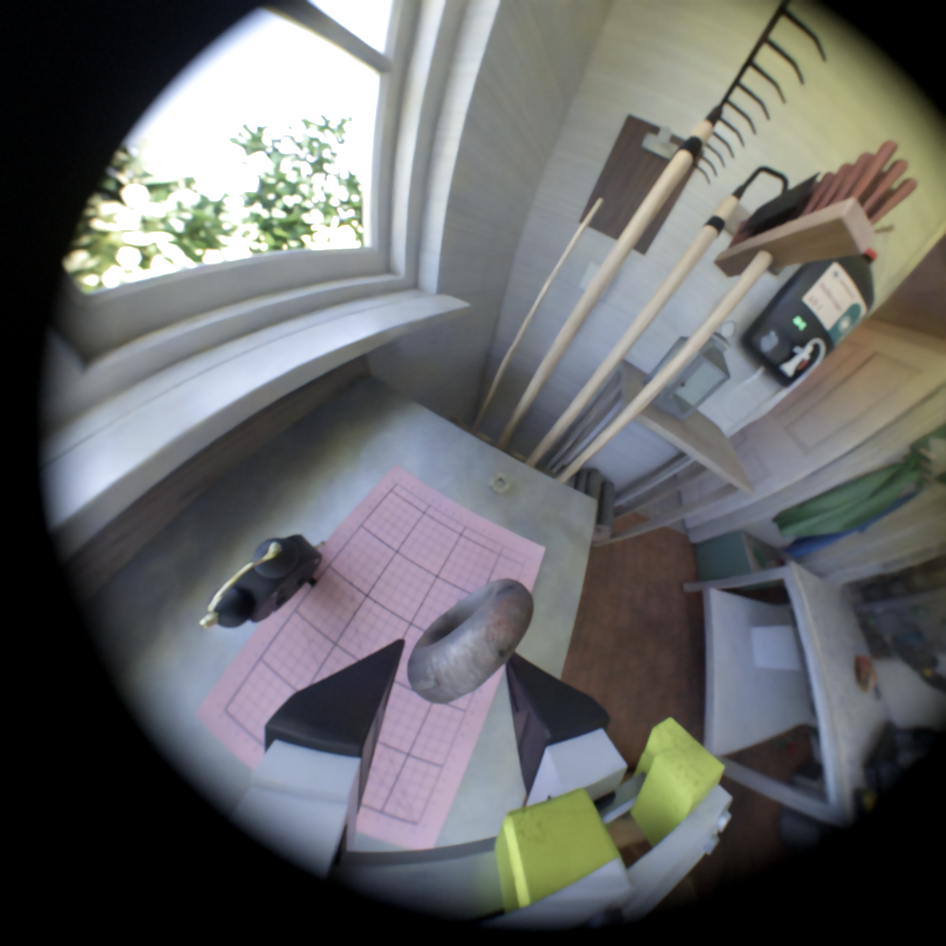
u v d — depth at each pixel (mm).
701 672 611
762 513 872
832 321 240
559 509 256
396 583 131
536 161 301
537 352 743
